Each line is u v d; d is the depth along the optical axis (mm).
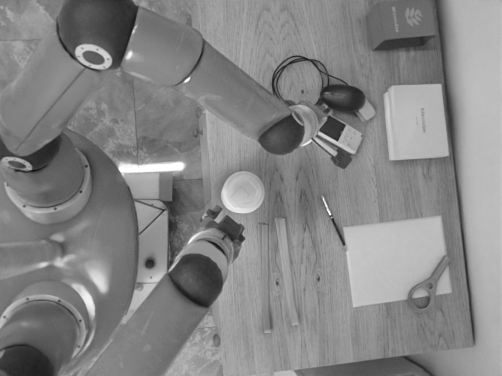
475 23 1069
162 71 546
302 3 1140
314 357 1072
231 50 1104
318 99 1126
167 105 1953
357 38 1154
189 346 1884
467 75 1110
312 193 1104
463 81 1127
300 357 1067
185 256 587
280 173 1097
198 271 566
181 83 567
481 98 1065
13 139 702
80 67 541
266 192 1088
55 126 676
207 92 583
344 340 1085
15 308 874
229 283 1058
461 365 1216
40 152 761
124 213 971
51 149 776
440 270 1119
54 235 938
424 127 1093
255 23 1118
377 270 1111
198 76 563
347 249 1100
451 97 1181
